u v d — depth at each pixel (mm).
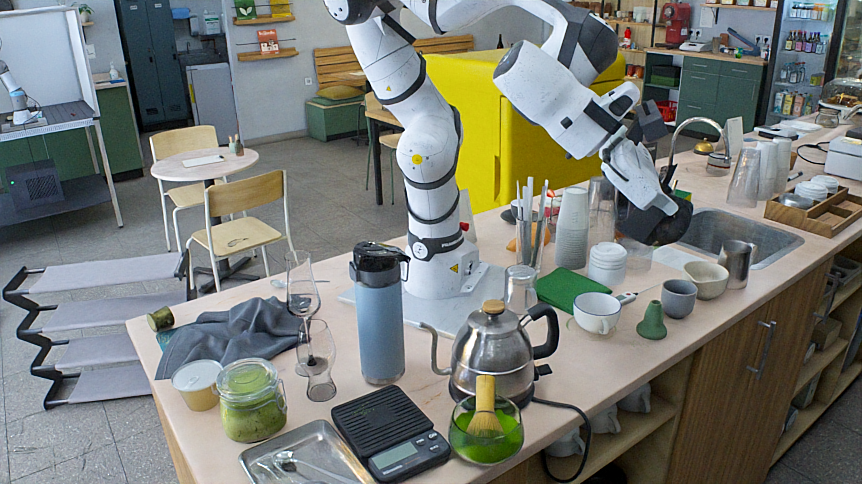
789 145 1844
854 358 2455
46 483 2077
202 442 918
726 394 1365
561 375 1057
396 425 909
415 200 1223
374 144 4472
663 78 6514
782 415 1746
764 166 1802
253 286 1395
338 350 1147
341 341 1176
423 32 7287
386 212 4526
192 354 1098
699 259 1466
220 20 7777
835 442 2162
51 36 4431
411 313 1242
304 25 6374
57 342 2562
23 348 2904
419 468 841
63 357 2460
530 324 1216
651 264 1449
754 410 1547
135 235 4242
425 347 1150
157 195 5050
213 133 3833
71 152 5076
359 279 959
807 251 1493
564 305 1261
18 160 4839
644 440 1360
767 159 1793
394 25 1100
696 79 6119
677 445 1305
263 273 3635
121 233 4285
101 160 5250
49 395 2500
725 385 1340
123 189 5238
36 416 2423
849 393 2421
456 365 969
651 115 784
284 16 6148
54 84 4558
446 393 1021
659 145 6139
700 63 6031
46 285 2275
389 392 983
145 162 6035
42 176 4185
